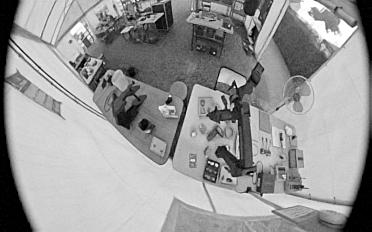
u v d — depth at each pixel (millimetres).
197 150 681
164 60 2212
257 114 775
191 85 1846
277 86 1802
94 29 3714
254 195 403
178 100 877
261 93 1714
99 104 887
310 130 395
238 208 355
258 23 1708
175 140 1401
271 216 209
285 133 637
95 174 161
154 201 259
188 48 2355
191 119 794
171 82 1896
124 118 700
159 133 746
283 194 472
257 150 626
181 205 306
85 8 2409
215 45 2453
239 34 2882
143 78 1989
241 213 301
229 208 355
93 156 216
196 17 1779
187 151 680
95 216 65
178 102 868
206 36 2491
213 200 439
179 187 486
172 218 209
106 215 89
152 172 508
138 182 314
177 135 1437
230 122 764
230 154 440
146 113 827
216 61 2128
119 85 842
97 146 295
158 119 800
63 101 224
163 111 708
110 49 2951
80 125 273
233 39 2667
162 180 478
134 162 476
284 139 605
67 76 595
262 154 602
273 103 1577
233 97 424
